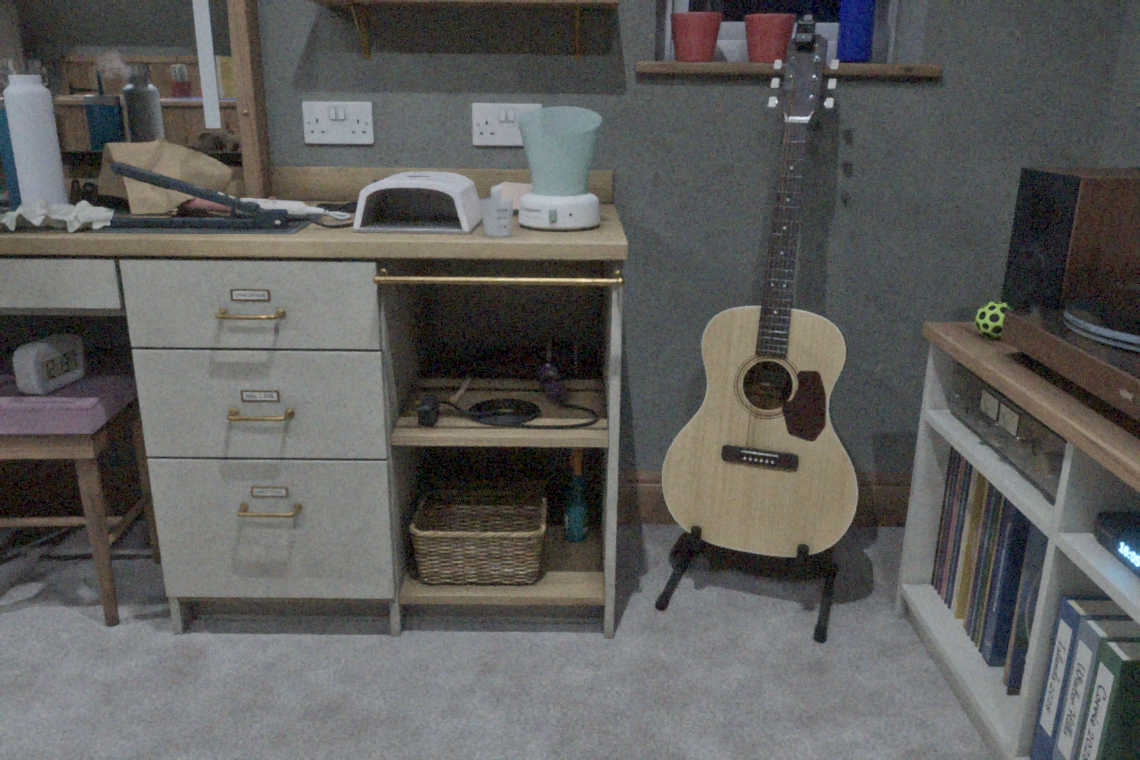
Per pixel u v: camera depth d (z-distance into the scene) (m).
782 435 1.815
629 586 1.942
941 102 1.936
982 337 1.561
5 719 1.520
